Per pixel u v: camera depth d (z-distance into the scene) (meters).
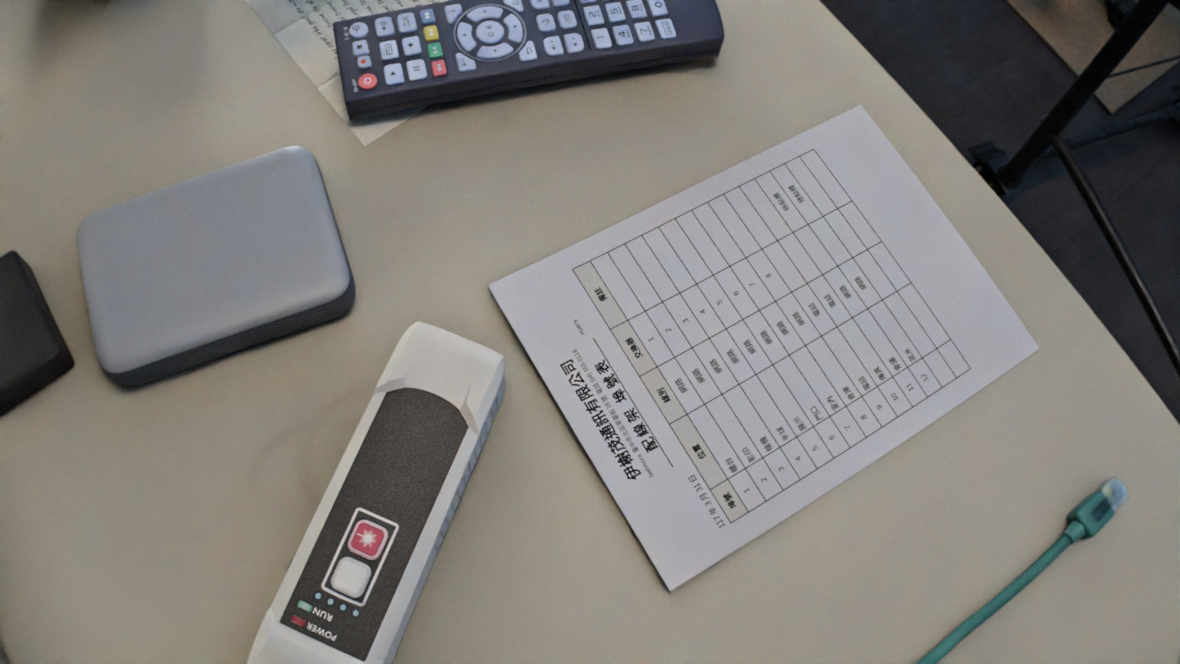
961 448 0.412
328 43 0.460
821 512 0.397
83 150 0.431
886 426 0.412
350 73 0.430
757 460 0.403
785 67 0.475
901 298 0.434
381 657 0.341
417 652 0.366
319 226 0.401
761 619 0.380
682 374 0.413
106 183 0.426
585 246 0.430
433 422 0.371
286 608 0.342
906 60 1.508
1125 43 1.028
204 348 0.385
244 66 0.453
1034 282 0.444
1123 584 0.395
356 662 0.337
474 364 0.377
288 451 0.390
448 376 0.376
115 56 0.451
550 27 0.445
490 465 0.394
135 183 0.427
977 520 0.401
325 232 0.400
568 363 0.408
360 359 0.406
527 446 0.398
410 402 0.373
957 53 1.524
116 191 0.425
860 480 0.403
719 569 0.386
